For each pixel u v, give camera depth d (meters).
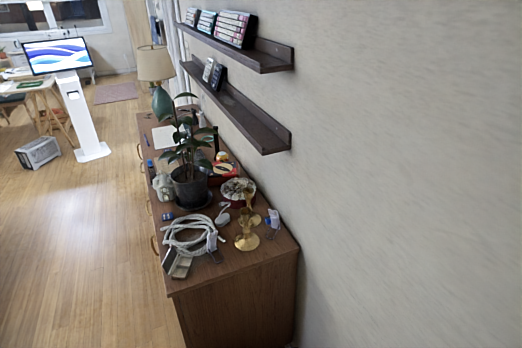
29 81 3.225
